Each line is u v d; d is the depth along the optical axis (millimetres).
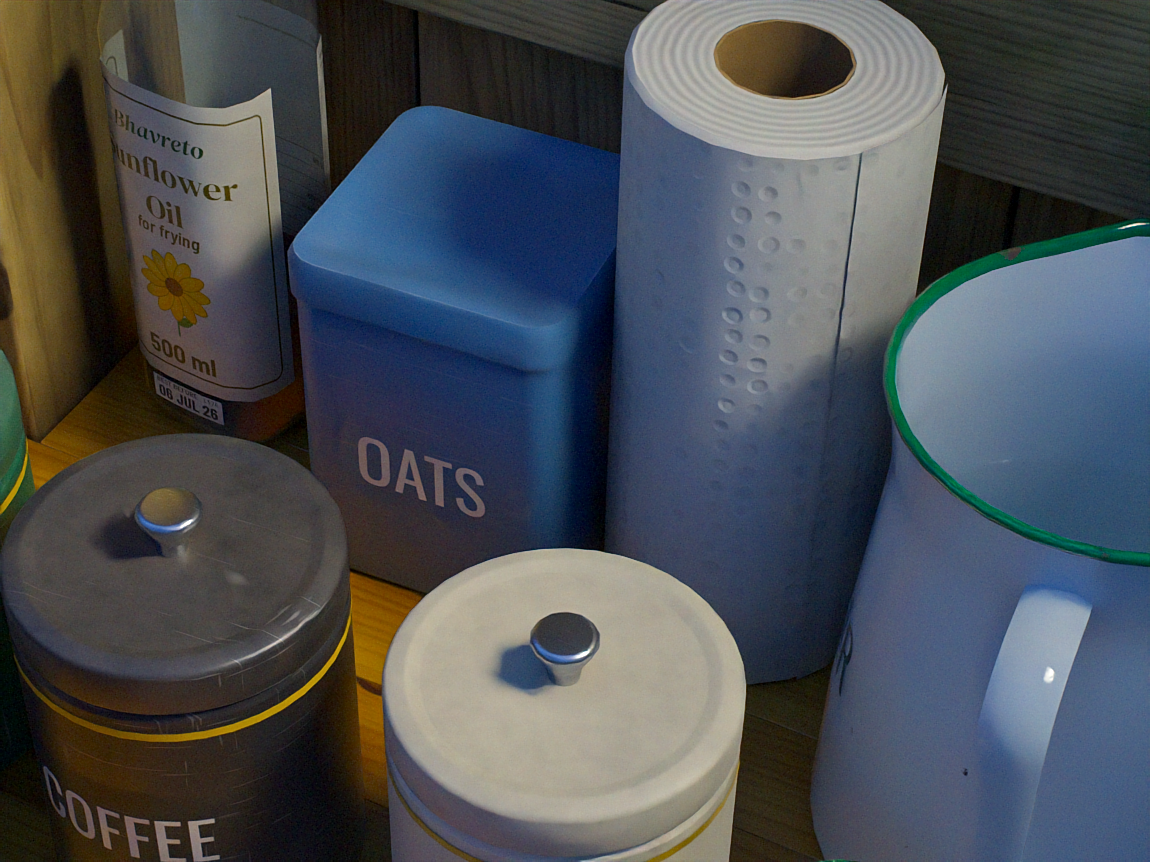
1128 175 737
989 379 715
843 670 718
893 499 669
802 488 752
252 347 861
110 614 658
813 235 683
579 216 783
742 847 764
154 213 834
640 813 612
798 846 765
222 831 689
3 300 859
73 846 714
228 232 825
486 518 803
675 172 684
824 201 675
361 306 760
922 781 687
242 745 668
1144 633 624
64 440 900
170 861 695
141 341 892
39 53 822
